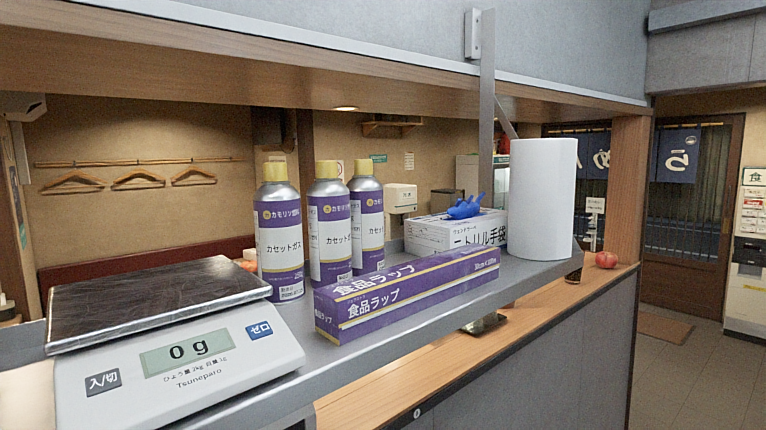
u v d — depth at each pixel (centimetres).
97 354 31.2
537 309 137.4
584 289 155.6
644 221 188.8
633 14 155.4
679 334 360.3
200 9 50.5
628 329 194.0
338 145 369.2
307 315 49.4
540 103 120.2
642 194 185.2
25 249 279.2
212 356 33.4
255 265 340.2
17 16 39.8
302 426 72.9
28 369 38.1
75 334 30.9
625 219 184.4
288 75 68.3
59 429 25.8
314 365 37.8
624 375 197.5
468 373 101.2
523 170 70.4
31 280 288.0
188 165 397.5
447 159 476.8
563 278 169.0
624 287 183.0
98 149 347.3
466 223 72.4
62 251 337.9
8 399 33.4
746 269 347.4
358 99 102.5
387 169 413.5
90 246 350.5
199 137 401.7
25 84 72.1
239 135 428.5
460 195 435.5
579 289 155.7
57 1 41.6
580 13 124.9
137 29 46.6
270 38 57.7
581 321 152.0
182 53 51.9
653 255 422.4
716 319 386.4
